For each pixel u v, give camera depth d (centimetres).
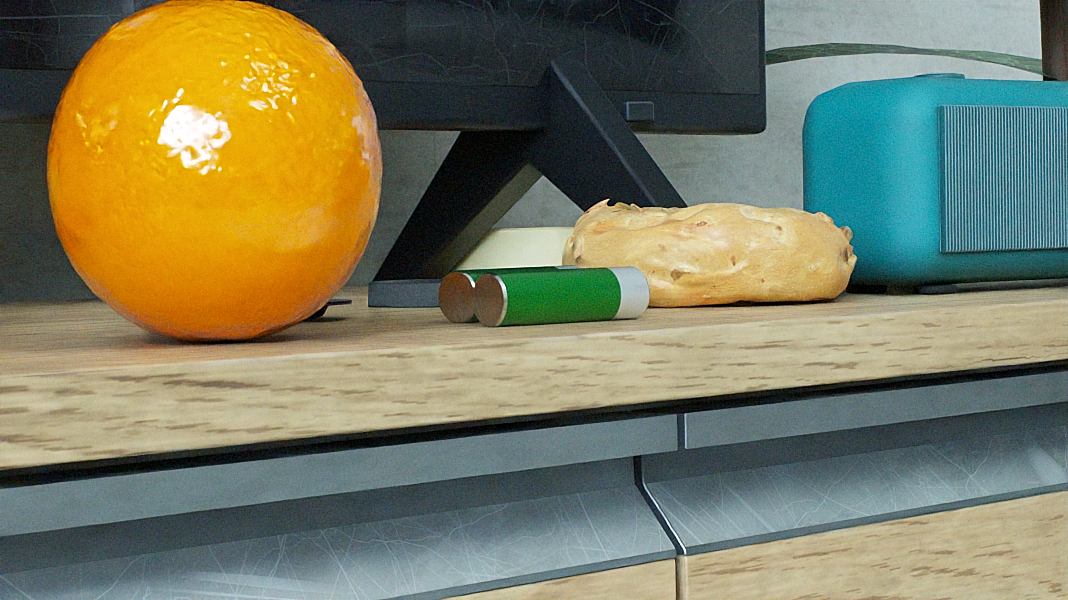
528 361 52.3
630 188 83.9
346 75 51.9
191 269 49.9
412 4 81.9
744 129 94.9
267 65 50.2
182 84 49.6
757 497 59.8
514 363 52.0
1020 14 146.0
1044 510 67.8
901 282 74.5
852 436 63.7
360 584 49.9
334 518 50.7
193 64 49.8
